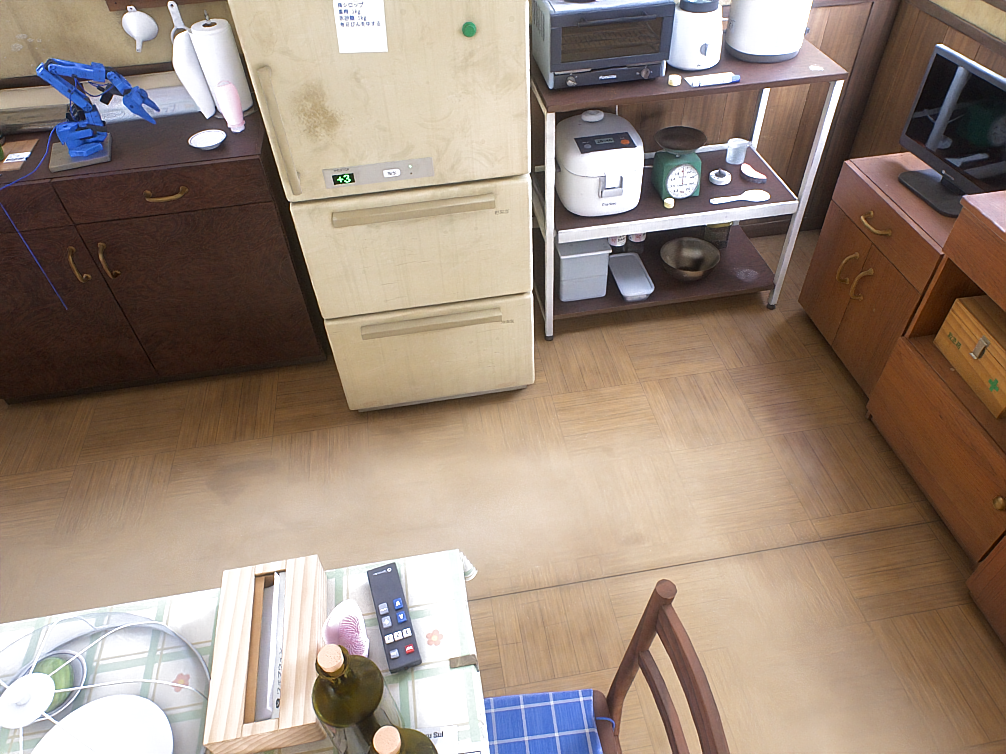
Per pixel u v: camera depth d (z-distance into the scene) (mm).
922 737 1624
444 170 1777
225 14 2118
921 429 2012
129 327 2301
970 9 2133
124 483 2240
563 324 2694
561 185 2335
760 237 3043
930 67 2022
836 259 2359
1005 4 2004
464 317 2096
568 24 1889
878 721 1652
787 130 2706
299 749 971
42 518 2158
